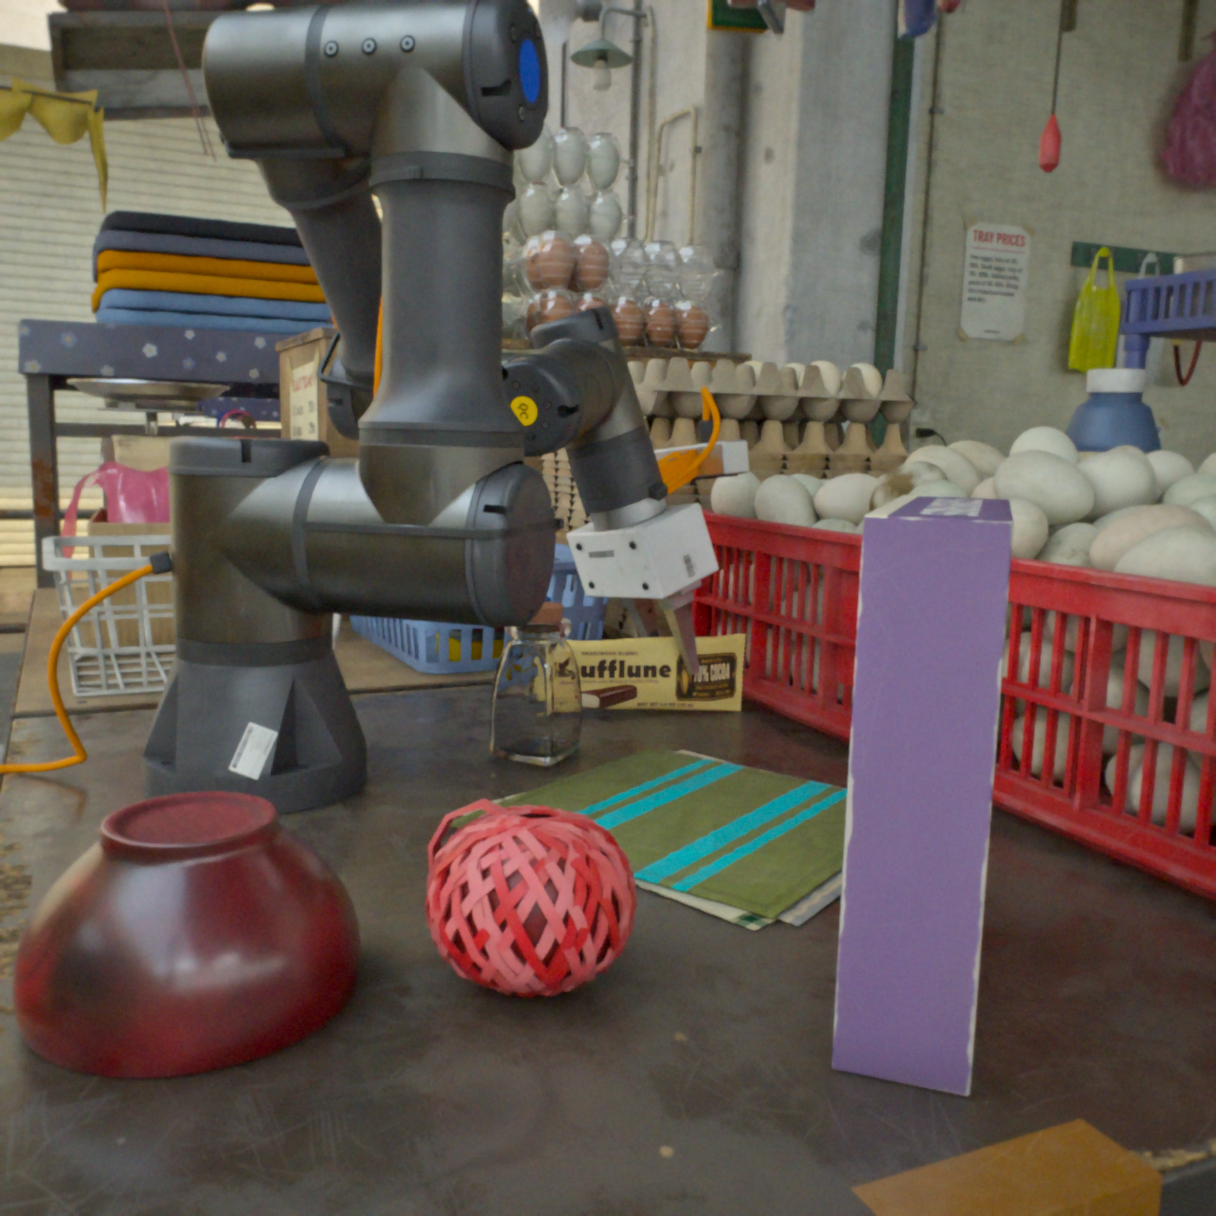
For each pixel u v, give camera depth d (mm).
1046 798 632
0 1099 366
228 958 385
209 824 426
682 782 701
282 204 652
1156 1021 434
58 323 1580
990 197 2864
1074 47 2904
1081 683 617
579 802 658
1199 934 513
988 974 468
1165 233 3129
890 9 2503
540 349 755
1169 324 1151
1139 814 583
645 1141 351
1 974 448
